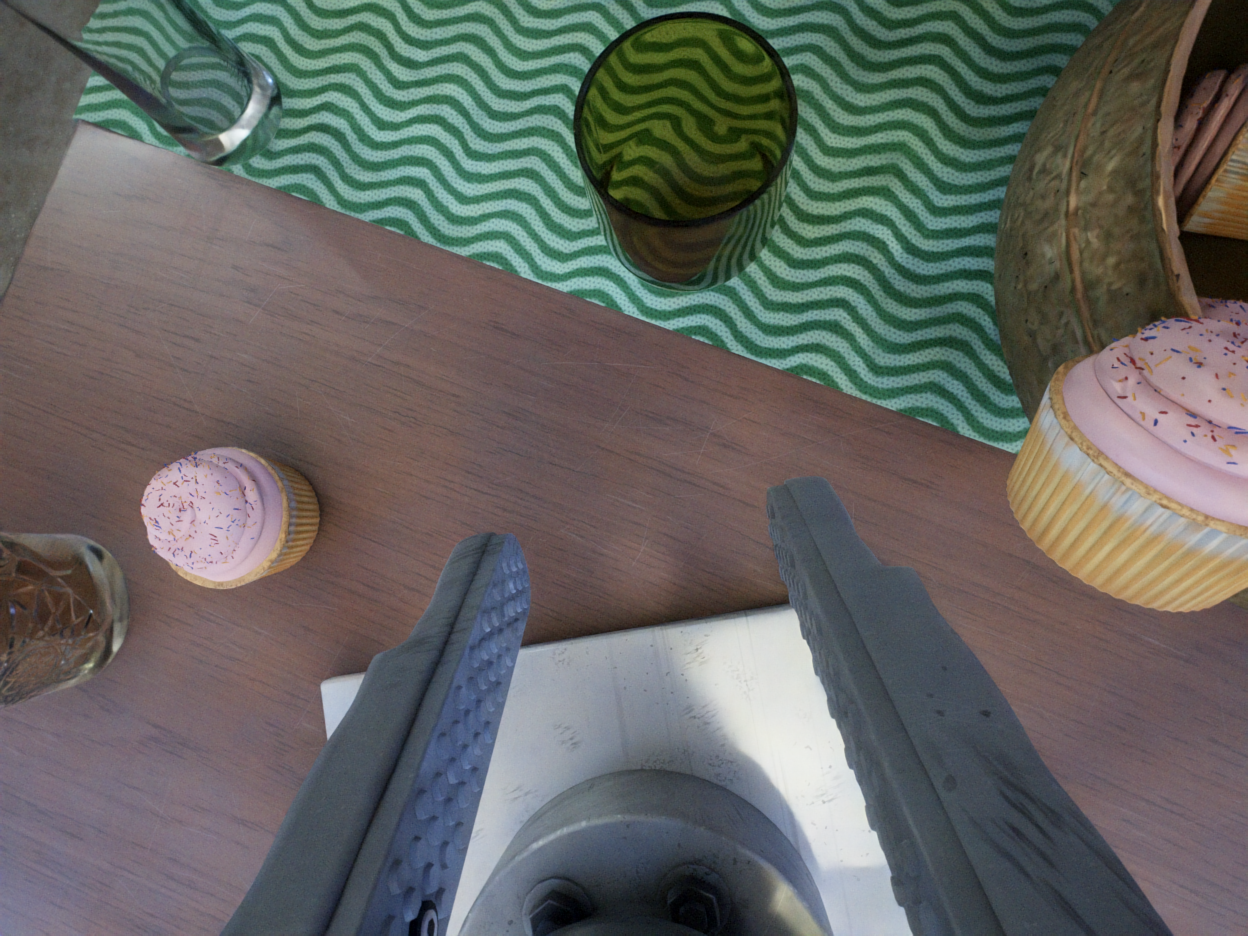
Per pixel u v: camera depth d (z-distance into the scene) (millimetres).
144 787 319
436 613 103
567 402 312
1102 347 199
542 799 288
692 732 284
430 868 72
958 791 59
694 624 288
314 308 328
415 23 332
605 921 206
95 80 345
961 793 59
